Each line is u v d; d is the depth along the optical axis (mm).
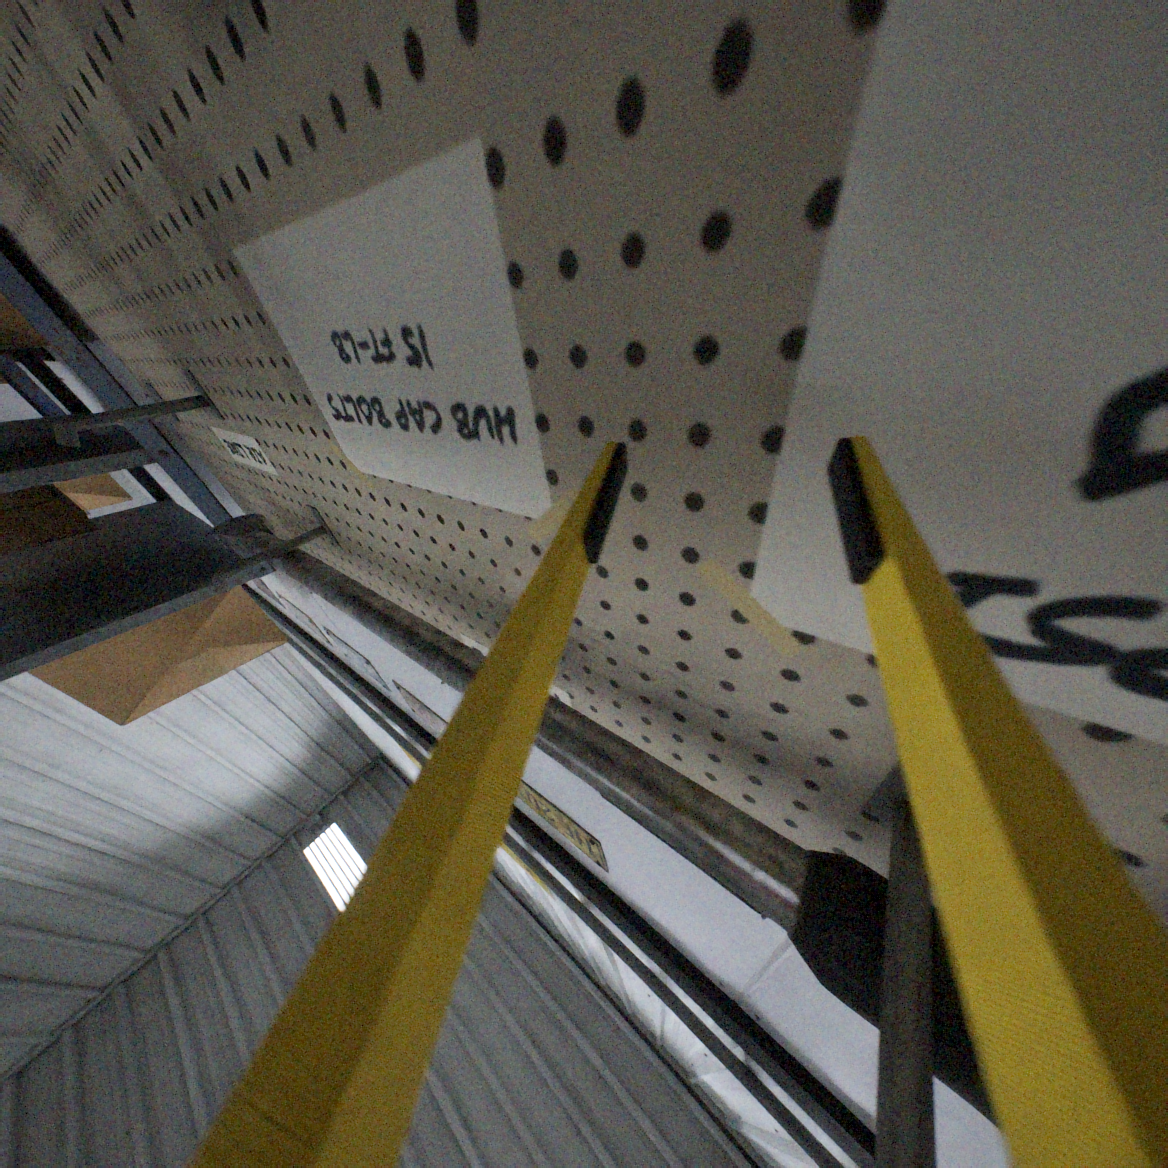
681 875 486
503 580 273
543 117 108
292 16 137
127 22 186
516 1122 2415
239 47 157
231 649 913
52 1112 2739
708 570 159
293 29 139
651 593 187
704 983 706
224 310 292
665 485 148
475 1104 2500
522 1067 2583
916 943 131
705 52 86
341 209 170
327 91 144
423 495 272
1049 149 70
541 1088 2514
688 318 113
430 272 159
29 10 224
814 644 149
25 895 2648
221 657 904
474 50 110
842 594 131
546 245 126
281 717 3468
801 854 169
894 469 104
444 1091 2540
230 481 637
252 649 944
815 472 115
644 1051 2567
